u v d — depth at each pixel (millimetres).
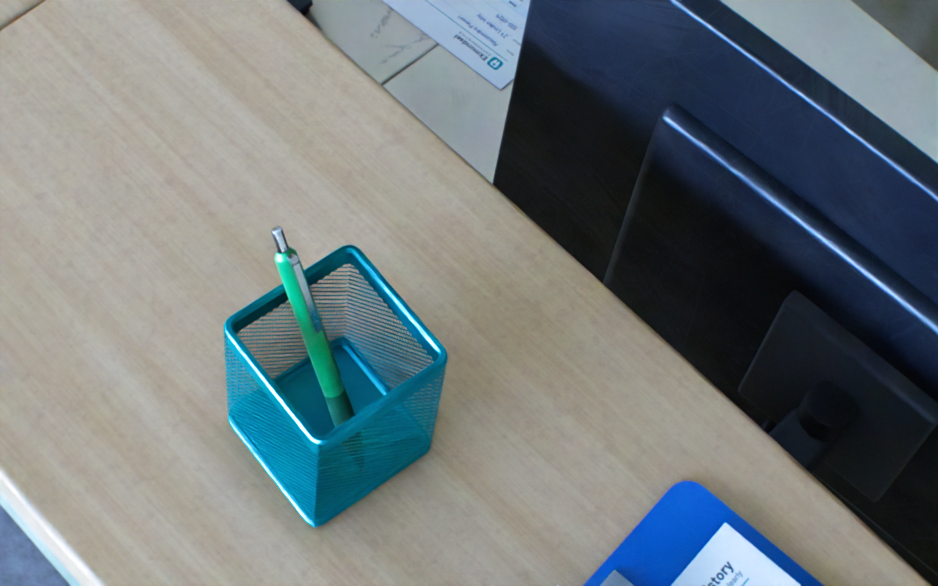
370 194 879
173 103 895
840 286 898
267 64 914
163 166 875
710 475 819
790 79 841
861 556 806
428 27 1371
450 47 1363
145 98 895
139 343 823
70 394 806
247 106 899
